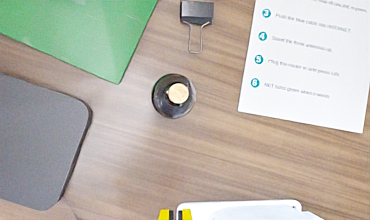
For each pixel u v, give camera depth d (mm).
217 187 416
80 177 398
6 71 392
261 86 423
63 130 369
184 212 166
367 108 440
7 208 388
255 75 422
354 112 436
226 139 419
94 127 401
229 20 422
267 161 424
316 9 433
